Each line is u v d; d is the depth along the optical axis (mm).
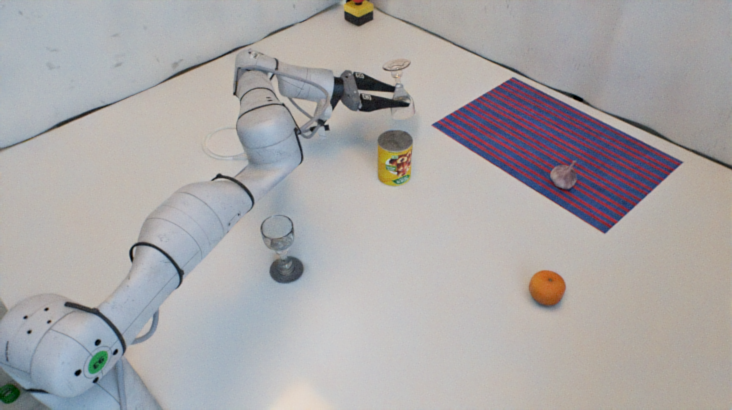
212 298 966
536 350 889
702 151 1237
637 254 1031
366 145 1270
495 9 1440
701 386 844
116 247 1053
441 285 983
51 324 550
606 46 1268
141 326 627
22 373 548
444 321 929
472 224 1089
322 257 1031
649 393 836
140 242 644
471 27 1529
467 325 923
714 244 1047
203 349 895
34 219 1108
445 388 844
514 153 1242
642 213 1107
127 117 1354
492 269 1008
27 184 1182
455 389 842
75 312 568
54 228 1090
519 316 935
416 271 1006
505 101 1389
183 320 935
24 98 1249
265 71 1088
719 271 1001
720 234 1065
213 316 940
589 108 1367
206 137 1290
